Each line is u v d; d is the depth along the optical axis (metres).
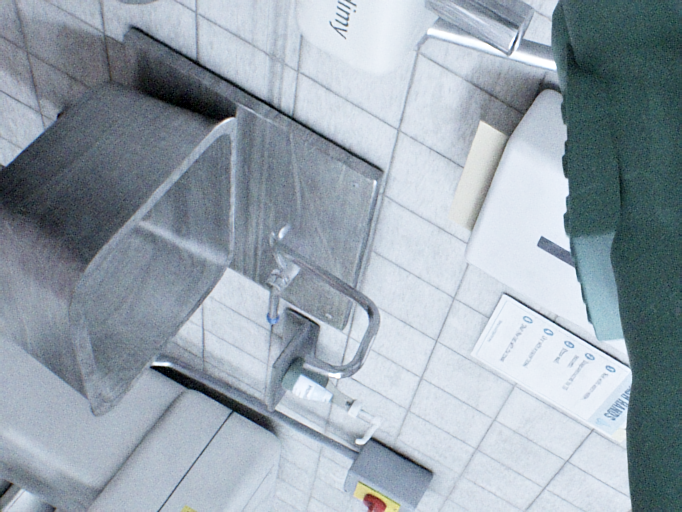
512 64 1.156
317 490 2.522
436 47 1.187
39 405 2.104
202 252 1.704
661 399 0.094
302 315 1.843
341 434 2.187
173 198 1.617
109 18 1.410
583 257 0.109
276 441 2.203
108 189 1.294
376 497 2.098
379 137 1.359
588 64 0.119
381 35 0.719
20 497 2.657
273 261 1.680
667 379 0.096
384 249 1.562
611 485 1.839
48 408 2.106
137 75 1.438
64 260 1.238
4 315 1.429
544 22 1.090
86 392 1.438
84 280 1.234
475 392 1.788
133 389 2.178
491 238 1.231
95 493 2.097
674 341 0.099
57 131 1.325
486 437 1.904
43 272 1.245
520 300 1.511
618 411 1.623
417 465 2.126
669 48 0.118
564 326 1.514
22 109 1.703
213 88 1.387
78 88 1.581
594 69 0.119
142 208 1.282
